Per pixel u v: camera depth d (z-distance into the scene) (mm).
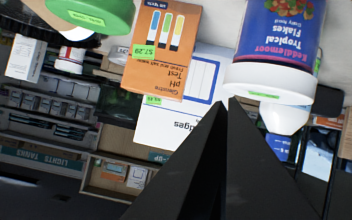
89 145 3694
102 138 2267
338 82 483
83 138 3712
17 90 3396
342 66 395
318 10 206
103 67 1749
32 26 581
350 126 658
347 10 244
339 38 305
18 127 3693
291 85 194
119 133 2274
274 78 194
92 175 2246
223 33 372
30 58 608
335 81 481
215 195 54
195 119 421
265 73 196
